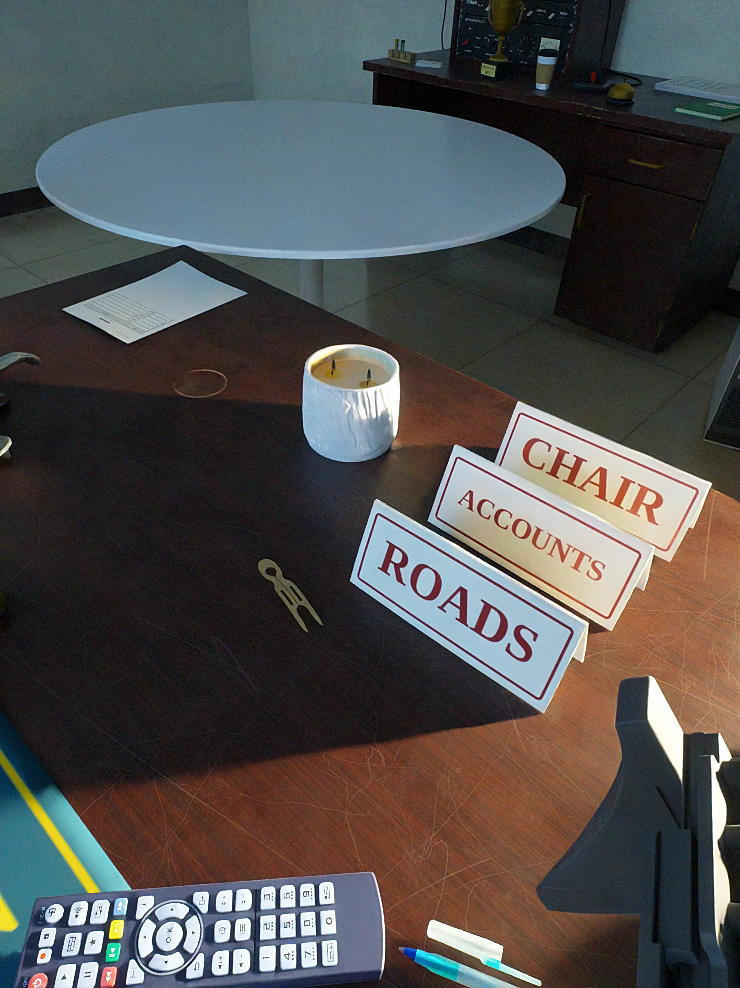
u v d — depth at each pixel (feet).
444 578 1.722
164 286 3.338
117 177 4.723
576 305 8.122
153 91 11.656
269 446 2.387
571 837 1.407
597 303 7.930
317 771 1.494
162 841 1.373
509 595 1.620
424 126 6.172
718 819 0.579
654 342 7.679
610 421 7.019
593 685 1.688
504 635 1.645
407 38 10.388
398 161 5.284
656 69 8.345
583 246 7.731
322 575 1.933
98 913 1.186
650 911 0.533
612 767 1.526
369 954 1.176
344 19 10.985
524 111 9.492
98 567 1.927
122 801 1.430
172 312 3.127
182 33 11.573
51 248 9.926
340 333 3.043
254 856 1.357
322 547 2.018
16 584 1.869
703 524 2.157
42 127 10.656
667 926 0.523
